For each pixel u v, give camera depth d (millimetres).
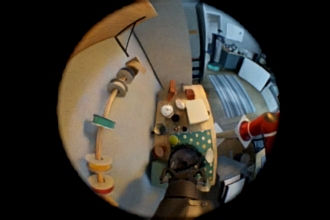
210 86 1520
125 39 191
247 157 378
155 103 597
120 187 89
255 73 642
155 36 284
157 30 240
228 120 1015
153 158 405
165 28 228
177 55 442
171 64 530
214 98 1339
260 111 633
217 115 1153
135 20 79
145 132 386
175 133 431
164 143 418
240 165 246
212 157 264
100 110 139
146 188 205
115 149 164
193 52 1053
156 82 669
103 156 88
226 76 1498
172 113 461
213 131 356
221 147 848
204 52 933
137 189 150
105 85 157
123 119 238
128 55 248
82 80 68
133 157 236
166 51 410
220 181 233
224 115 1094
